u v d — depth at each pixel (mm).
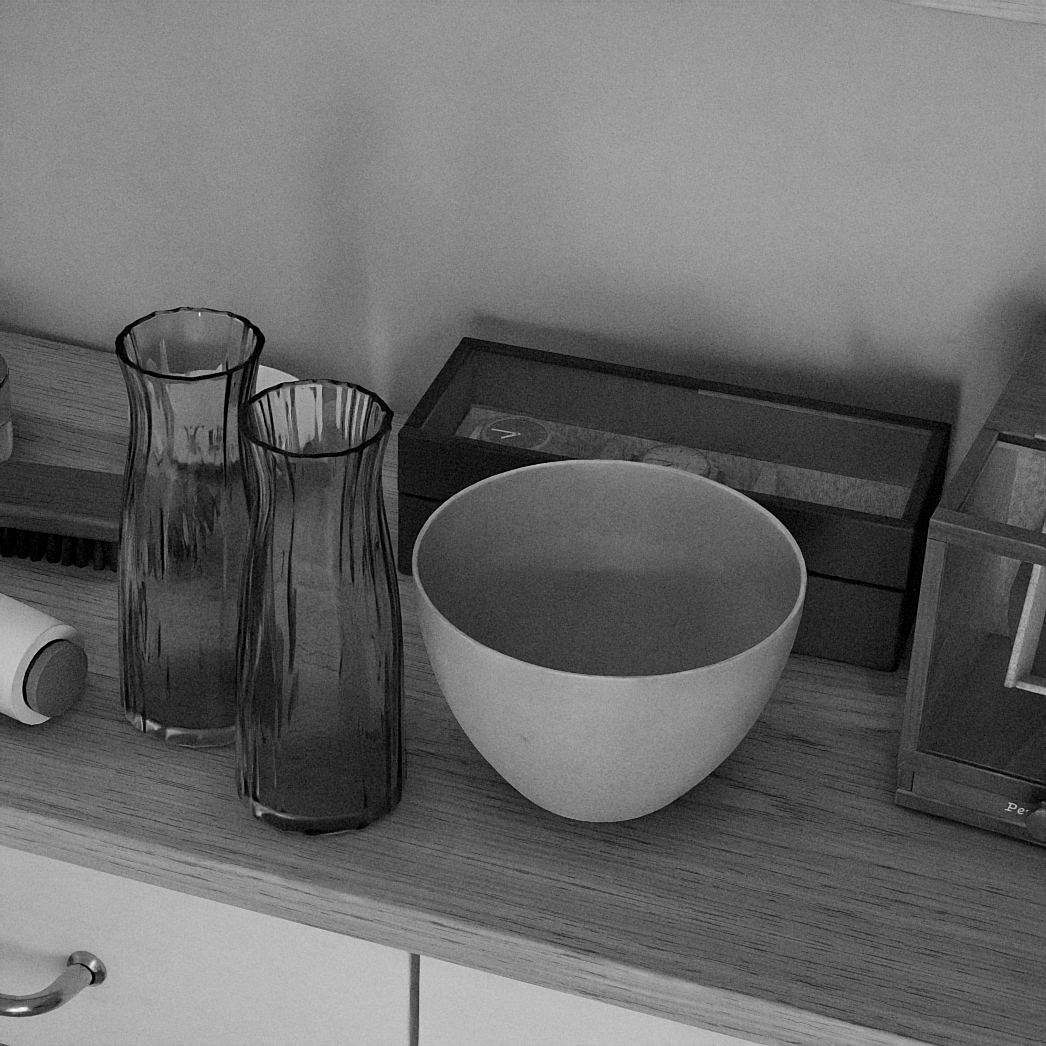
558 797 1236
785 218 1449
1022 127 1379
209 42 1512
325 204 1541
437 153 1500
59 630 1305
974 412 1472
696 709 1184
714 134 1438
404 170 1512
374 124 1503
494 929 1204
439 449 1388
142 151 1564
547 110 1463
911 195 1418
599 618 1337
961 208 1413
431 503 1407
